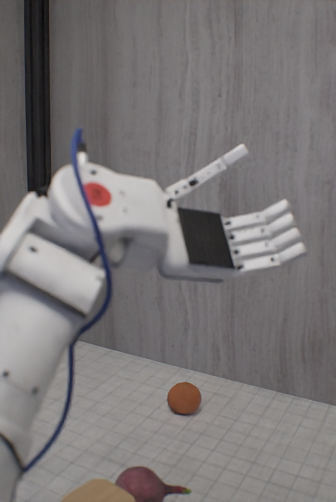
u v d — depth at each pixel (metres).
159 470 0.844
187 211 0.599
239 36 0.973
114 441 0.917
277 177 1.000
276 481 0.821
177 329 1.177
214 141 1.042
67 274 0.458
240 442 0.923
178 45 1.032
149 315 1.204
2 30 1.092
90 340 1.301
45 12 1.140
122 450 0.893
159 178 1.116
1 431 0.391
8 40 1.111
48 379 0.441
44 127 1.207
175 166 1.093
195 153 1.066
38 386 0.429
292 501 0.775
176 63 1.042
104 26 1.097
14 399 0.411
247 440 0.929
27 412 0.420
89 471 0.835
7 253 0.443
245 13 0.958
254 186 1.025
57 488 0.792
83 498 0.620
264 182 1.014
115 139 1.145
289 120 0.966
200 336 1.154
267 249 0.608
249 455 0.887
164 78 1.061
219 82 1.011
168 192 0.610
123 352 1.262
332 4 0.886
